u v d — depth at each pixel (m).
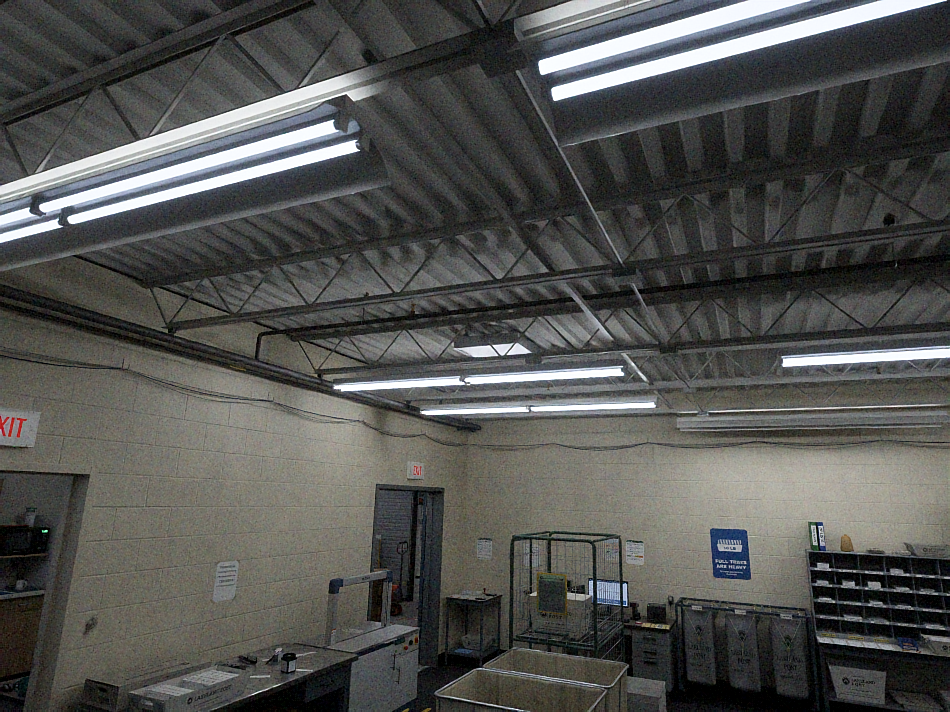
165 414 4.169
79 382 3.646
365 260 3.309
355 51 1.896
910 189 2.678
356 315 4.826
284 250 3.478
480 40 1.307
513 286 2.905
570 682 3.859
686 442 7.373
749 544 6.838
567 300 3.550
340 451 5.921
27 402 3.374
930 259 2.820
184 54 1.886
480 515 8.282
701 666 6.310
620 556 5.598
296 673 4.171
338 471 5.869
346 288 4.199
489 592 7.981
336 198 2.923
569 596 4.993
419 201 2.848
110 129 2.378
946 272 3.416
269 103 1.592
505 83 2.076
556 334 5.182
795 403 6.970
